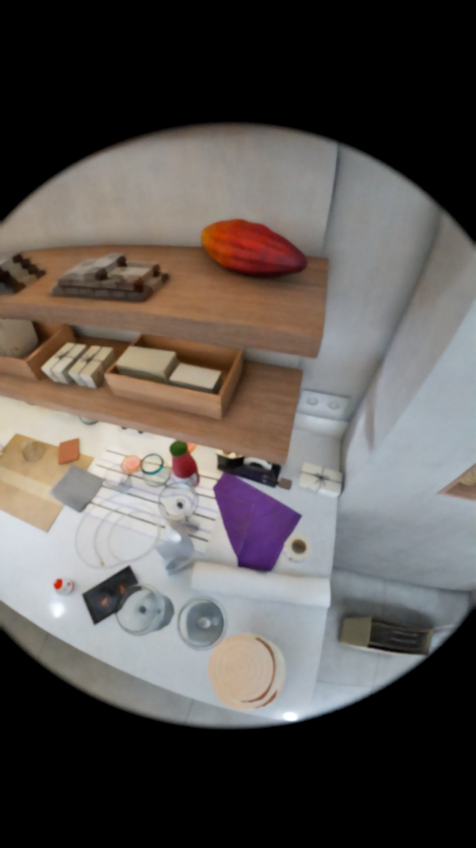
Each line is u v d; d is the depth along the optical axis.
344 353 0.727
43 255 0.638
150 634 0.622
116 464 0.938
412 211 0.429
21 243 0.686
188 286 0.453
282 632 0.622
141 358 0.693
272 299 0.417
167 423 0.667
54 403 0.724
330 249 0.539
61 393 0.745
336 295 0.613
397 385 0.558
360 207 0.459
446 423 0.489
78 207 0.575
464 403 0.441
